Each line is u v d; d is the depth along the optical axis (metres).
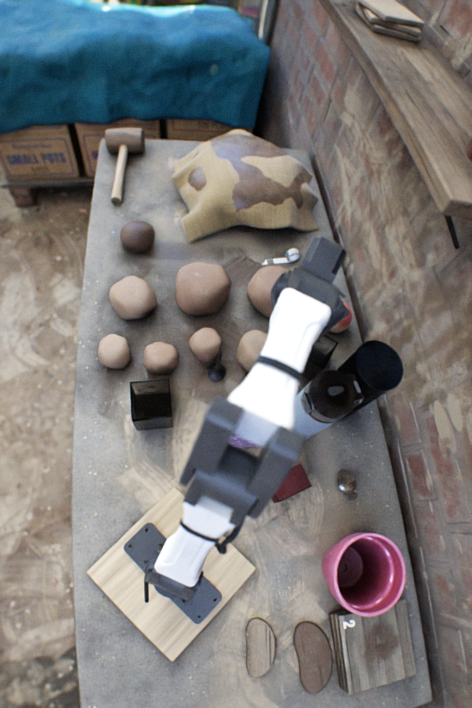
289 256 0.911
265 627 0.609
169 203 0.939
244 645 0.603
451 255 0.592
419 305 0.691
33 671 1.081
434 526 0.672
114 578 0.595
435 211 0.618
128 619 0.586
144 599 0.565
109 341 0.712
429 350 0.668
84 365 0.738
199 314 0.805
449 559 0.628
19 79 1.168
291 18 1.199
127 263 0.846
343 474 0.741
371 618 0.618
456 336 0.595
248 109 1.451
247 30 1.255
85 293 0.798
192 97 1.385
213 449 0.316
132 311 0.747
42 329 1.551
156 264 0.859
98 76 1.235
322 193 1.102
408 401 0.748
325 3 0.544
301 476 0.684
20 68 1.131
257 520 0.690
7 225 1.715
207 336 0.755
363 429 0.800
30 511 1.283
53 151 1.524
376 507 0.740
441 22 0.509
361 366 0.746
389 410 0.826
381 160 0.762
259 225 0.884
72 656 1.128
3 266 1.627
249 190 0.848
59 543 1.263
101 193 0.914
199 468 0.331
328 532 0.704
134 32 1.144
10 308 1.557
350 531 0.713
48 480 1.336
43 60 1.126
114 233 0.872
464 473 0.594
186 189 0.897
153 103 1.367
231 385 0.781
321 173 1.097
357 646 0.596
